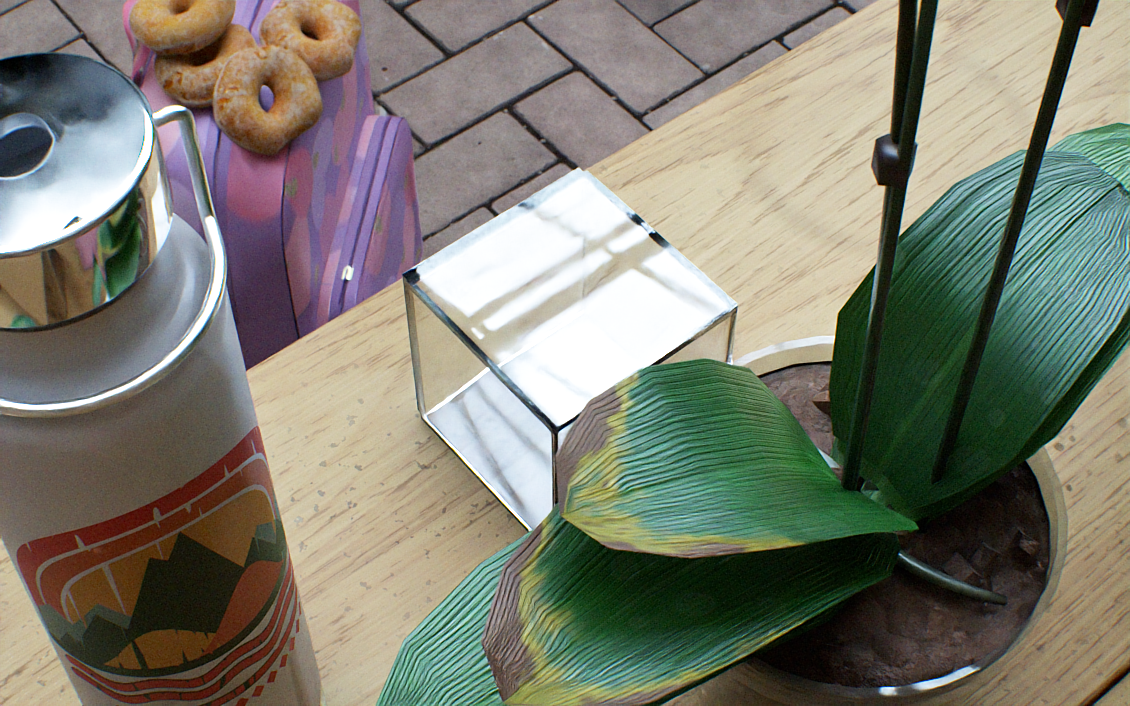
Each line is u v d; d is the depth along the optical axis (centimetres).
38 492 40.0
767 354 65.9
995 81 74.6
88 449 38.7
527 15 210.9
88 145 36.3
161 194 37.1
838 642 48.5
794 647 48.3
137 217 36.1
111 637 45.3
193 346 38.7
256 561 46.2
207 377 40.1
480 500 62.2
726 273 68.3
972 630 49.0
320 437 63.9
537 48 206.9
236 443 42.8
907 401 48.8
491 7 211.4
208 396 40.4
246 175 141.0
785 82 74.5
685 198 70.6
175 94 141.0
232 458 42.8
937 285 48.0
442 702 43.2
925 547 49.8
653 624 41.5
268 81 139.7
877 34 76.3
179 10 143.1
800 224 69.7
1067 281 46.8
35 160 36.0
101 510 40.6
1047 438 46.9
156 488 40.8
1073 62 75.3
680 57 205.7
